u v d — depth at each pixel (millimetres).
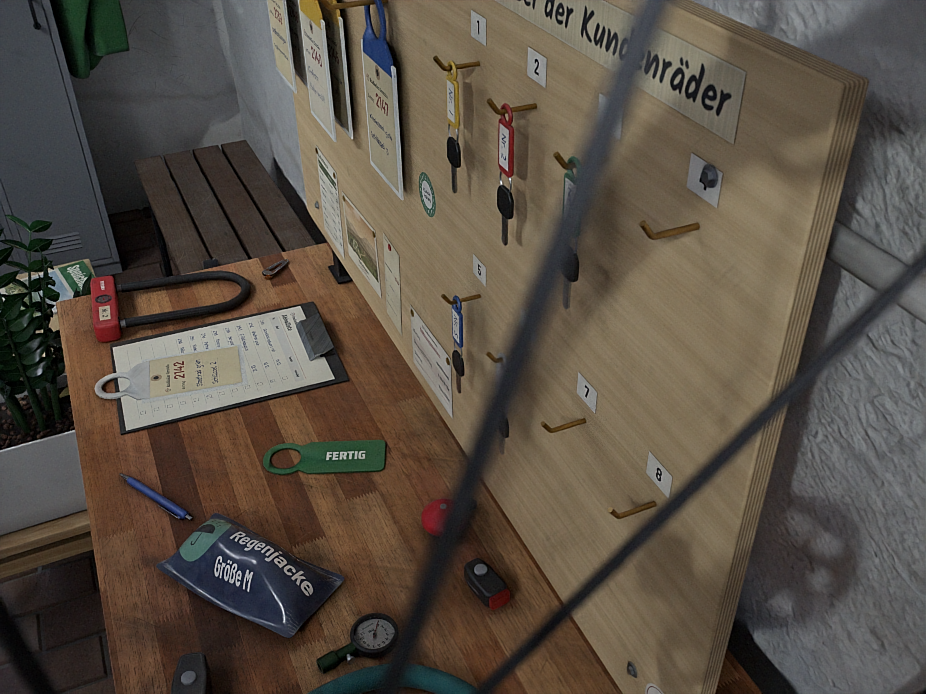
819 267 487
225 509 1159
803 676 998
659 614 732
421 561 1088
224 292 1565
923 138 484
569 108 661
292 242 2485
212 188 2773
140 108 3418
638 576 750
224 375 1370
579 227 58
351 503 1165
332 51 1149
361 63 1097
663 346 624
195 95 3475
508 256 832
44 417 1915
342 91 1153
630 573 763
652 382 650
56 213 3020
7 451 1804
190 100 3477
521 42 704
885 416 663
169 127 3499
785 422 810
